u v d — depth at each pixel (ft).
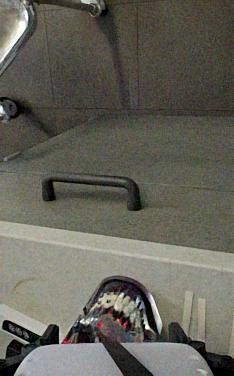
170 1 3.499
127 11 3.667
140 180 1.848
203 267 1.058
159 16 3.581
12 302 1.404
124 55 3.836
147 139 2.667
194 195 1.633
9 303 1.412
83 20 3.852
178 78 3.730
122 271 1.165
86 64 4.015
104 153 2.358
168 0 3.502
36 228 1.323
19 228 1.328
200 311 1.112
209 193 1.648
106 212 1.503
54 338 0.823
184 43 3.591
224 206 1.509
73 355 0.594
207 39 3.507
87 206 1.569
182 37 3.577
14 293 1.381
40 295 1.336
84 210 1.531
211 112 3.739
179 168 2.003
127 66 3.866
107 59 3.914
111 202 1.599
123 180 1.479
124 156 2.272
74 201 1.627
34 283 1.324
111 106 4.090
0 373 0.678
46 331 0.822
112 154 2.327
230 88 3.594
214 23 3.437
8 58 2.647
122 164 2.117
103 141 2.667
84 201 1.622
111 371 0.511
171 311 1.155
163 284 1.128
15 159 2.314
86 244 1.198
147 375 0.392
